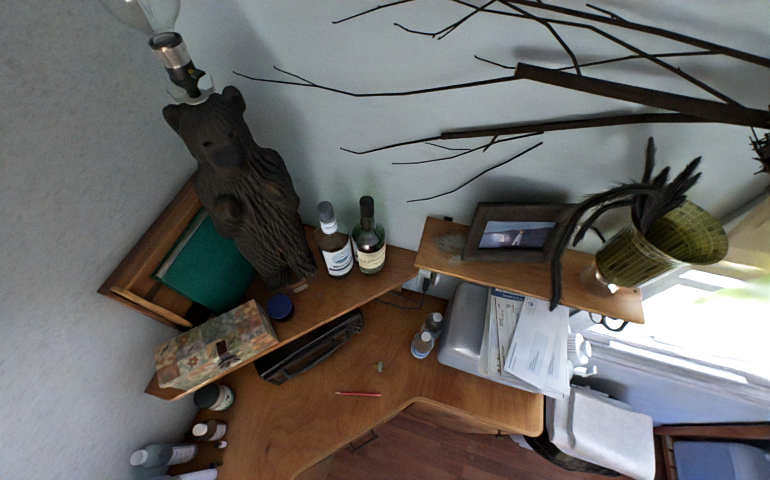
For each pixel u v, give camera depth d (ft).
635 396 4.946
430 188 2.338
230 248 2.646
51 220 1.615
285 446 3.116
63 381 1.872
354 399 3.333
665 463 5.561
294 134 2.279
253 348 2.504
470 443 5.916
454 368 3.489
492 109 1.685
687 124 1.469
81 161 1.682
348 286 2.952
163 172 2.190
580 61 1.383
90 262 1.856
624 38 1.271
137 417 2.505
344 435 3.161
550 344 2.766
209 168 1.629
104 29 1.637
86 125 1.664
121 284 1.929
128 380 2.331
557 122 1.608
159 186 2.186
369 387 3.393
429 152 2.055
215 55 1.909
